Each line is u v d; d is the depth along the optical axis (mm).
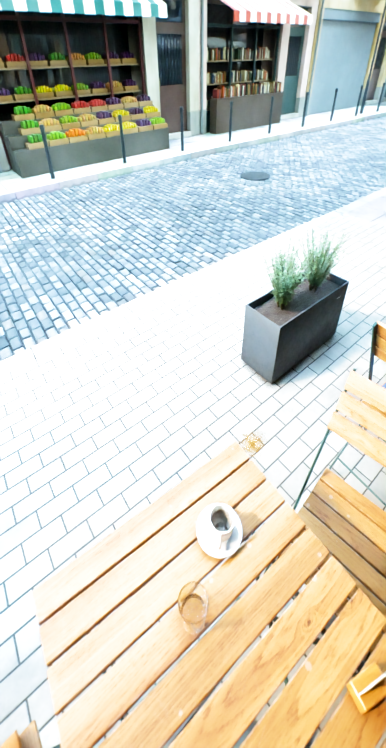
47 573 1346
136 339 2504
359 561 912
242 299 2870
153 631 596
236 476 821
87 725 511
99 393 2100
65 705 530
